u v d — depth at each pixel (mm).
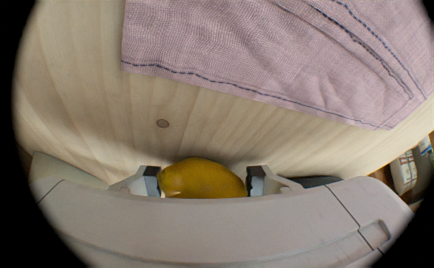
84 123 99
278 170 167
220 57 63
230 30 55
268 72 69
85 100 82
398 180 543
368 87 76
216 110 90
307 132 111
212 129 104
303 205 74
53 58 58
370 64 63
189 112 91
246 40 58
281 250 50
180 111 90
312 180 181
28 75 62
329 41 57
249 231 61
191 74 69
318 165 168
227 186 114
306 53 62
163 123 99
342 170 200
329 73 69
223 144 119
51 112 90
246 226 63
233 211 72
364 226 54
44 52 54
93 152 138
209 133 107
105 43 57
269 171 123
